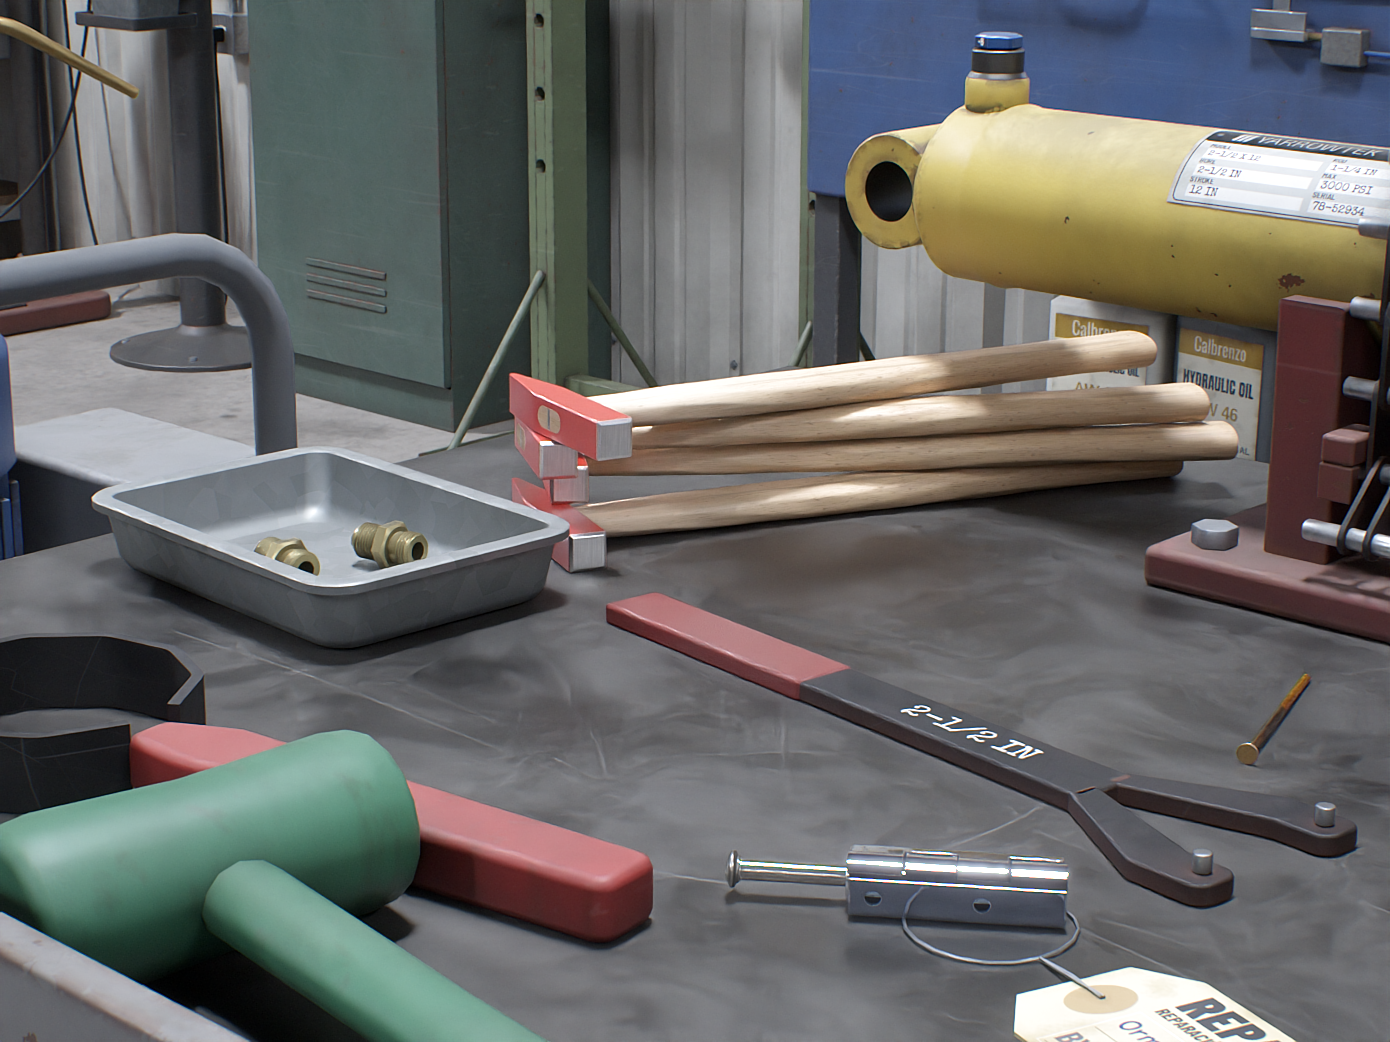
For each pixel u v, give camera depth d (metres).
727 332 4.784
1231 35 3.051
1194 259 1.026
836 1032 0.670
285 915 0.660
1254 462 1.206
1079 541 1.085
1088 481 1.159
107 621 0.983
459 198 4.612
